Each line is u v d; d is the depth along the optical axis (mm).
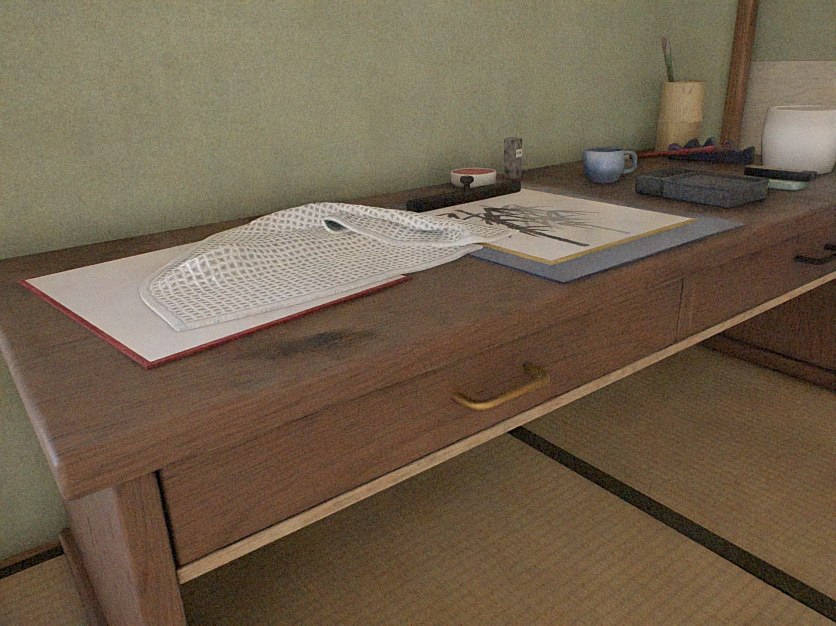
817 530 845
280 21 860
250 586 785
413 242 709
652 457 1006
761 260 815
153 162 813
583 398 1183
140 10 760
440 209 858
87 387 428
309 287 582
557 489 940
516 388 550
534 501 917
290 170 925
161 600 428
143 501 402
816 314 1182
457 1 1015
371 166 1002
